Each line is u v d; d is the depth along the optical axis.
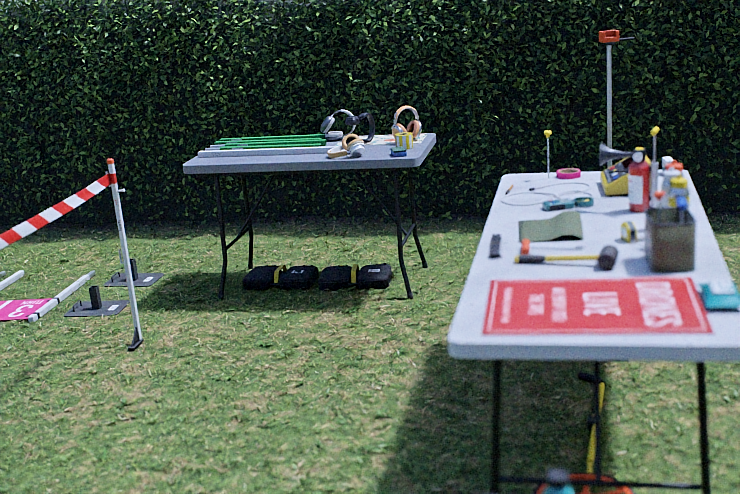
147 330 4.812
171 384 4.203
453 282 5.156
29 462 3.637
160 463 3.553
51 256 6.208
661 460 3.304
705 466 2.629
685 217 2.999
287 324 4.703
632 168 3.477
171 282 5.517
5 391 4.269
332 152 4.798
